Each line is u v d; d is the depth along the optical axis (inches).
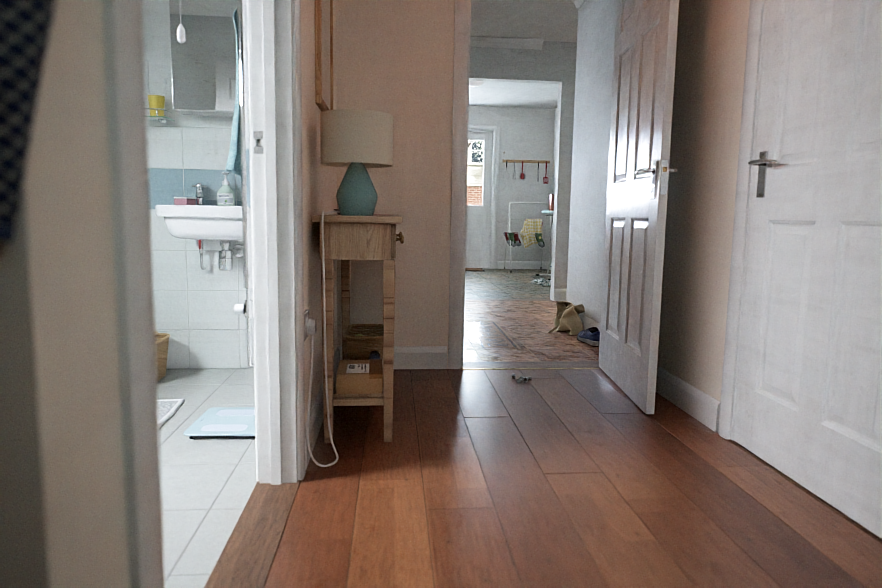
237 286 119.98
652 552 57.53
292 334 68.76
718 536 60.60
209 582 51.52
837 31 66.74
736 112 86.34
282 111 65.77
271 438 69.51
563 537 59.91
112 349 23.85
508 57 215.81
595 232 157.65
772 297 77.94
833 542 59.86
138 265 24.78
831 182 67.49
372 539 58.95
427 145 119.36
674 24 90.15
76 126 21.02
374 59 116.56
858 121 64.06
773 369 77.63
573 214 176.94
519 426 91.27
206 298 119.76
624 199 111.21
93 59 22.18
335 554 56.25
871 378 61.77
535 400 104.32
